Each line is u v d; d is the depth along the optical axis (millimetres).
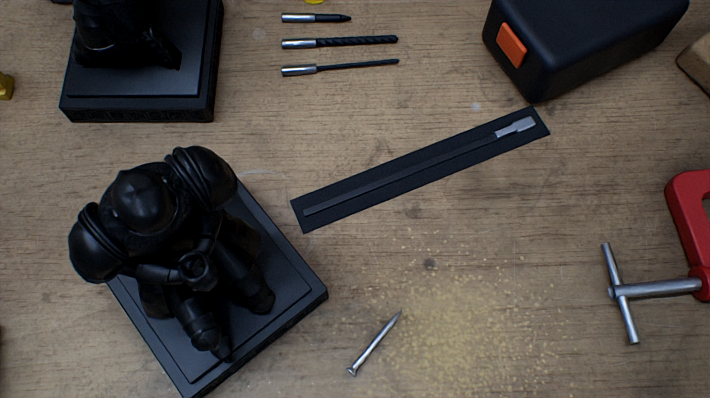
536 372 357
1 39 452
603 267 381
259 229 365
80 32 362
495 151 411
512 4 396
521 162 409
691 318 368
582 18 391
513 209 396
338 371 358
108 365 360
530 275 379
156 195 205
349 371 354
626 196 399
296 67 433
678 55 433
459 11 458
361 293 376
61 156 414
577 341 363
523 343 363
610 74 436
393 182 403
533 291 375
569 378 355
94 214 234
